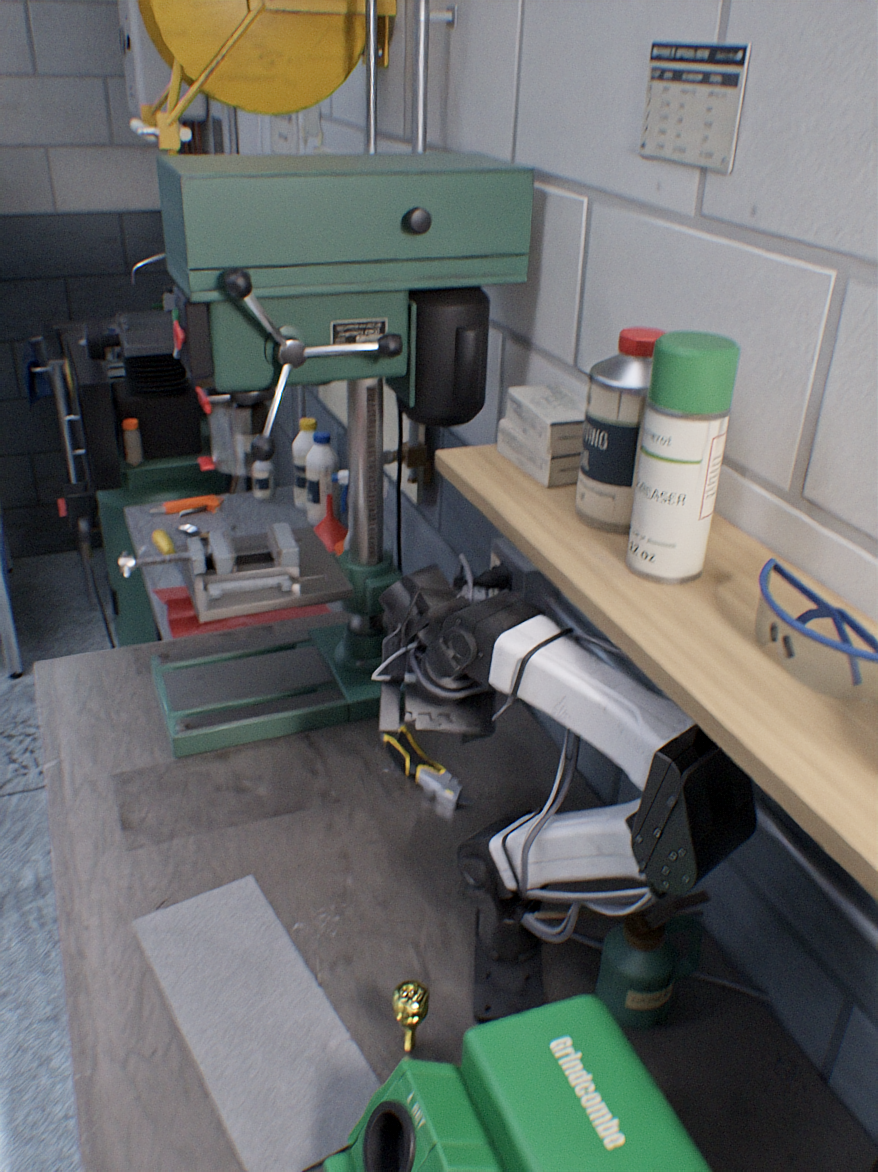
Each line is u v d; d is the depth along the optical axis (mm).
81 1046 962
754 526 942
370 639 1463
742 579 867
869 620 811
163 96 1648
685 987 1043
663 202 997
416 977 1044
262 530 2074
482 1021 995
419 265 1183
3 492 3632
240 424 1263
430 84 1475
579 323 1186
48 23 3055
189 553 1322
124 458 2353
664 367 780
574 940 1093
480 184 1167
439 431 1656
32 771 2699
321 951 1070
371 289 1175
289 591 1318
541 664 871
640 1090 773
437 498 1712
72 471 3193
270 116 2337
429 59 1465
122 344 2242
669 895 1154
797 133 817
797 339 853
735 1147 893
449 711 1067
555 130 1167
